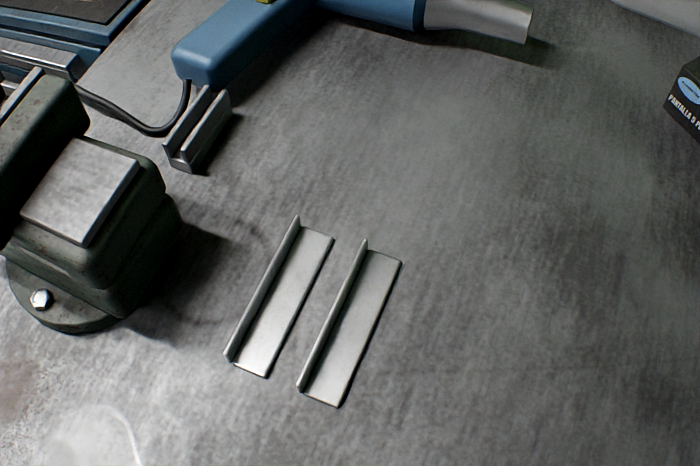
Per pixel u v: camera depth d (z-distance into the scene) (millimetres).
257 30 431
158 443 317
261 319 354
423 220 392
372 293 362
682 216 391
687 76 404
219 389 335
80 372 338
